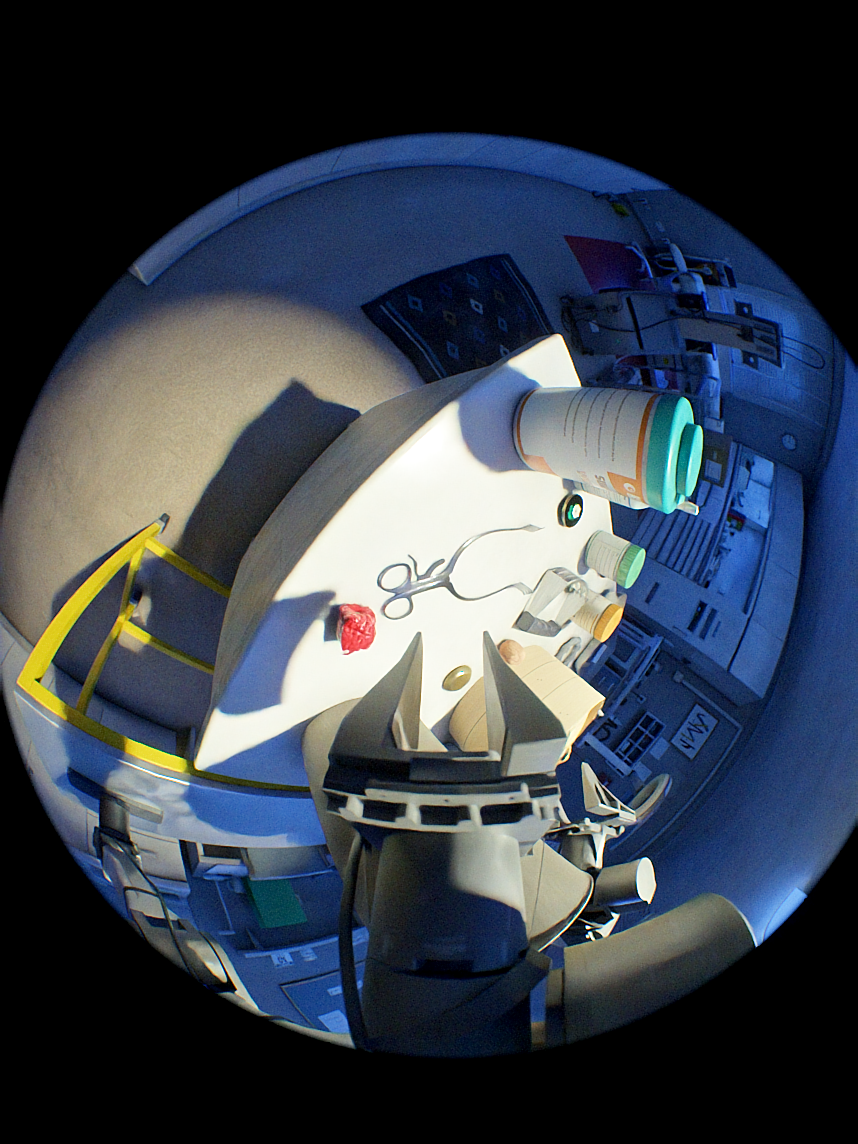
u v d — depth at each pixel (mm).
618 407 135
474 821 62
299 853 666
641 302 502
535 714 91
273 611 183
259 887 497
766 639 1291
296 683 225
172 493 484
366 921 95
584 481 208
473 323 719
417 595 261
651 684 2333
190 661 585
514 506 276
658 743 1983
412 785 66
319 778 202
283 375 530
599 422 150
